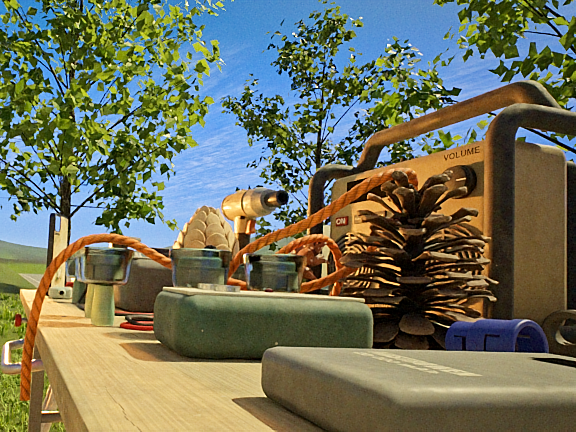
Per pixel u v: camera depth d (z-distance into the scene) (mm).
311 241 502
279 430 153
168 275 571
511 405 132
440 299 346
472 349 275
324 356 173
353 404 135
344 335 290
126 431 144
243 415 168
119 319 492
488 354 203
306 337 284
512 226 406
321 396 151
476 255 441
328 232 852
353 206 609
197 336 270
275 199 918
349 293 408
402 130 606
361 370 149
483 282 319
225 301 277
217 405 179
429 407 127
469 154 457
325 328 287
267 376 187
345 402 139
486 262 325
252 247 414
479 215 443
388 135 629
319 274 655
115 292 621
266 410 176
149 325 420
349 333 290
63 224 901
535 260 438
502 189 407
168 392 195
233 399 189
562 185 451
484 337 271
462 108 526
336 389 144
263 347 279
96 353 279
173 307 284
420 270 356
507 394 133
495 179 411
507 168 408
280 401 177
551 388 139
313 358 167
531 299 435
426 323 323
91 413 161
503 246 404
